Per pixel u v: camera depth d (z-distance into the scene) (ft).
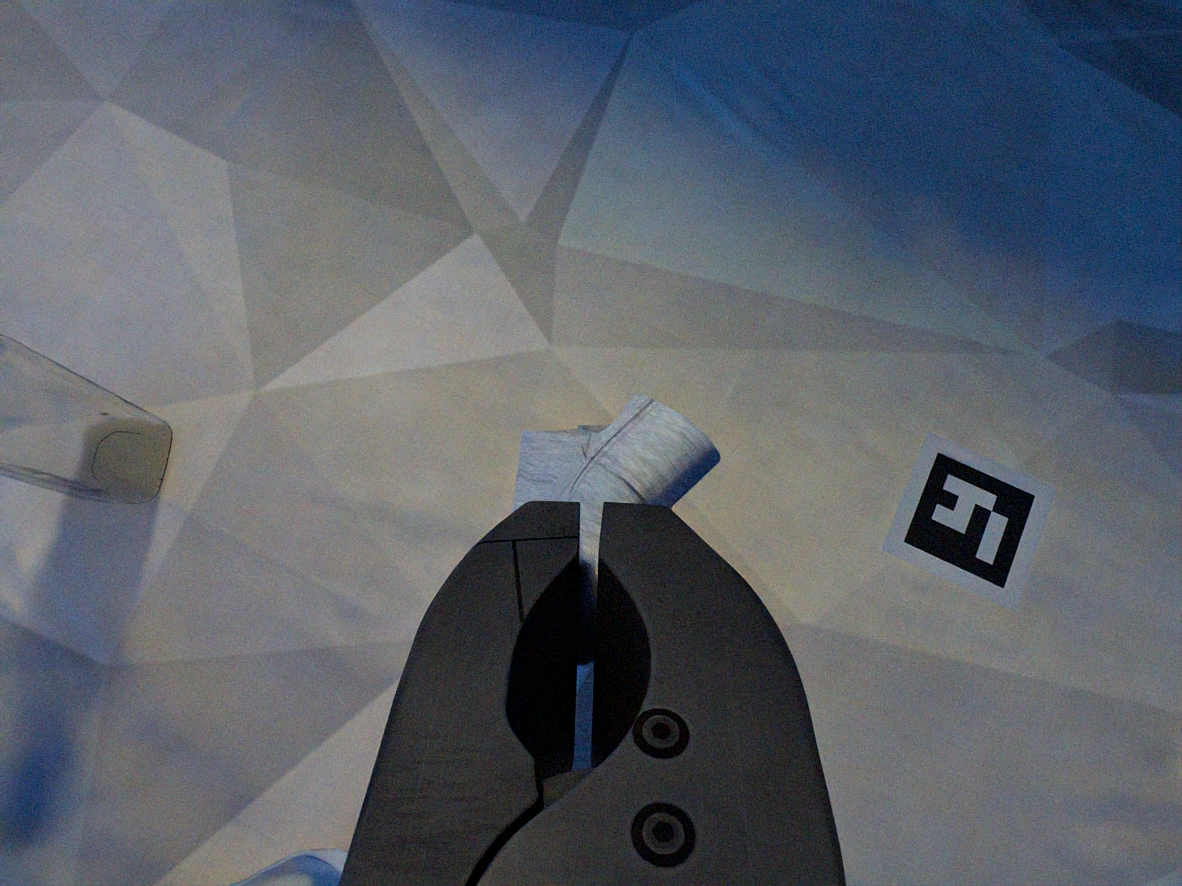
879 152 1.555
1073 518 1.347
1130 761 1.238
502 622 0.420
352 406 1.402
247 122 1.572
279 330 1.444
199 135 1.563
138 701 1.260
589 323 1.449
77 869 1.192
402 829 0.317
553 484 1.239
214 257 1.486
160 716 1.253
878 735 1.248
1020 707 1.260
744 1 1.660
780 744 0.356
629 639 0.463
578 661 0.675
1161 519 1.347
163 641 1.286
